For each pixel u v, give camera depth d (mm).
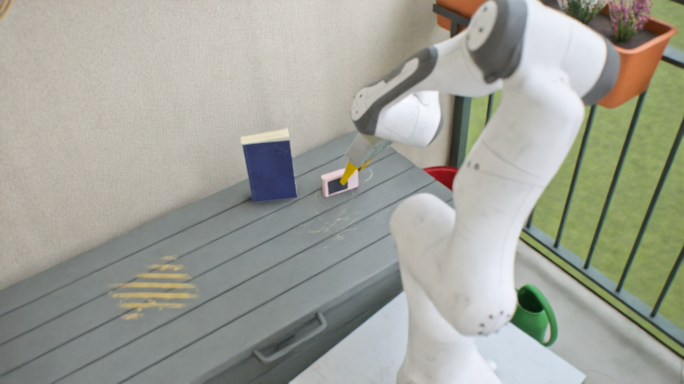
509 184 756
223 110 1451
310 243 1342
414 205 907
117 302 1237
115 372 1108
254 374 1229
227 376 1178
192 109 1398
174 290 1255
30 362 1133
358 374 1121
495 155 756
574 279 1928
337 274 1267
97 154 1314
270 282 1259
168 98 1346
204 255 1329
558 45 751
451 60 949
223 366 1123
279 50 1455
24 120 1180
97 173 1339
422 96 1141
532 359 1126
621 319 1785
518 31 737
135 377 1098
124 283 1278
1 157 1191
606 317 1794
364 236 1350
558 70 759
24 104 1164
